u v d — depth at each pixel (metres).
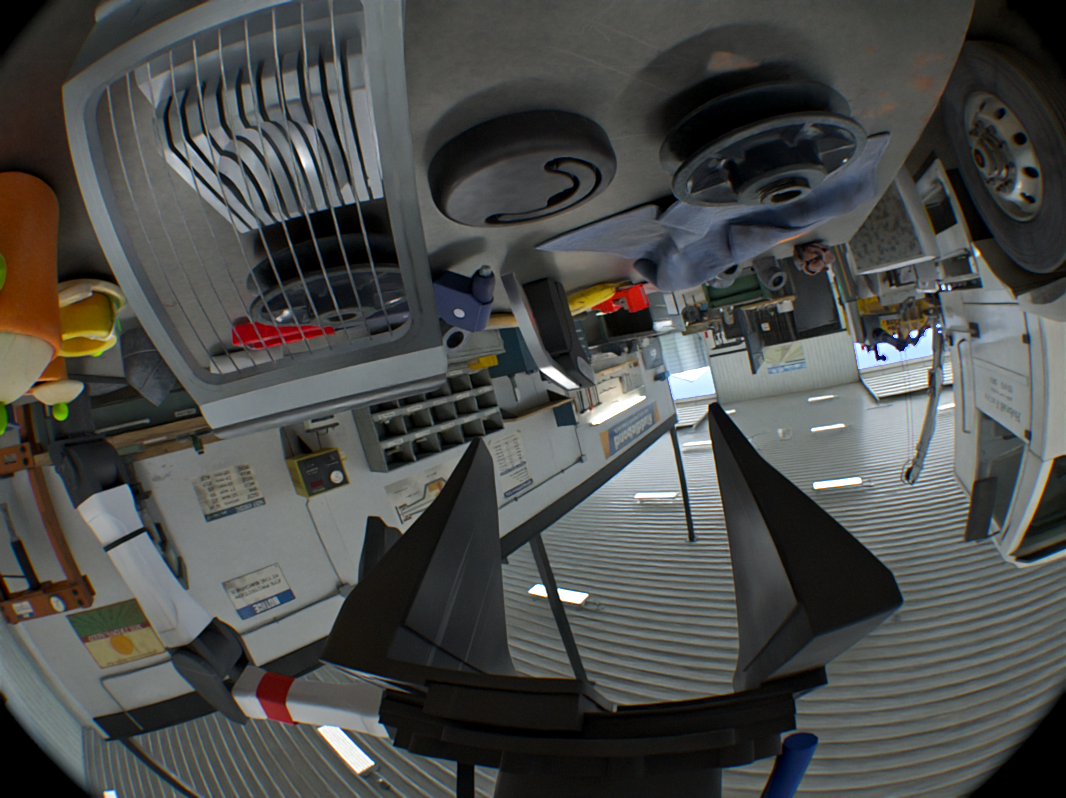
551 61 0.107
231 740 2.323
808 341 16.523
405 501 2.742
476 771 2.496
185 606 0.250
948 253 1.270
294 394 0.085
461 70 0.104
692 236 0.325
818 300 5.548
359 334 0.567
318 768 2.271
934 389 5.014
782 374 17.663
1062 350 0.521
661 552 7.185
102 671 0.650
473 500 0.112
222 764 1.722
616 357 5.681
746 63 0.108
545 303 0.495
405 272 0.075
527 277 0.473
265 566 1.839
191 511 1.587
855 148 0.130
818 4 0.058
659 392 6.787
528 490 3.778
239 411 0.082
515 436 3.790
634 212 0.296
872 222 1.399
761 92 0.112
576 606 5.995
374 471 2.503
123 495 0.251
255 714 0.225
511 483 3.619
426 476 2.938
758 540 0.073
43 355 0.058
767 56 0.100
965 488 1.606
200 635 0.250
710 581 5.591
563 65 0.111
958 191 0.936
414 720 0.052
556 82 0.122
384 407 2.671
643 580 6.329
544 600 6.442
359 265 0.187
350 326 0.359
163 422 1.154
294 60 0.053
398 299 0.279
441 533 0.092
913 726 1.023
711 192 0.203
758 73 0.114
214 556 1.611
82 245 0.093
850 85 0.109
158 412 1.143
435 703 0.051
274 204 0.101
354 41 0.056
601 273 0.544
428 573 0.082
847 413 11.609
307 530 2.127
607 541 8.357
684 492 7.243
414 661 0.068
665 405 6.905
